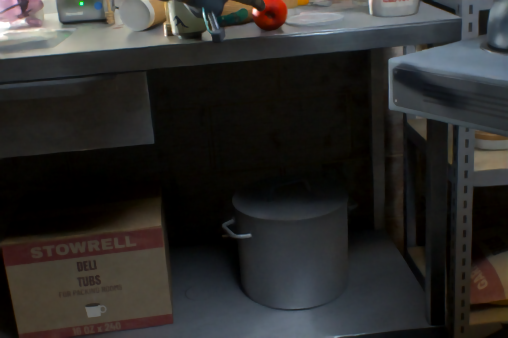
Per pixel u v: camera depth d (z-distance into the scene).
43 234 1.672
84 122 1.416
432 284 1.633
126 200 1.828
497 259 1.956
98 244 1.666
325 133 2.120
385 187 2.193
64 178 2.099
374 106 2.029
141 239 1.675
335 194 1.808
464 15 1.576
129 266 1.694
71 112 1.407
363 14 1.532
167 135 2.080
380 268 1.938
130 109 1.415
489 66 0.998
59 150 1.430
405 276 1.889
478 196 2.230
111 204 1.809
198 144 2.097
